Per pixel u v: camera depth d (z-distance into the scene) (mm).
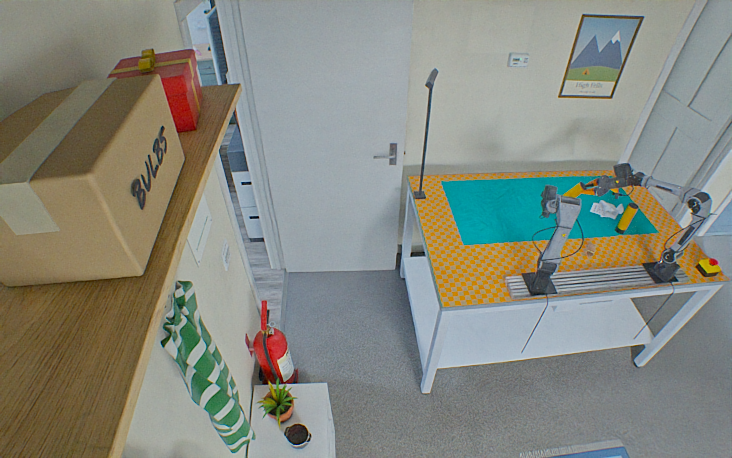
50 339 368
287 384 1723
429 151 2535
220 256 1406
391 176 2433
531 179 2356
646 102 2338
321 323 2686
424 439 2120
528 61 2147
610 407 2199
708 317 2628
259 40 1852
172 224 492
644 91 2290
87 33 635
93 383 336
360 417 2219
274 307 2782
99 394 329
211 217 1318
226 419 1029
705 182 2828
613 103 2343
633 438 2062
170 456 873
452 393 2313
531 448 2057
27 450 293
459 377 2386
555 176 2382
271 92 2041
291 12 1768
